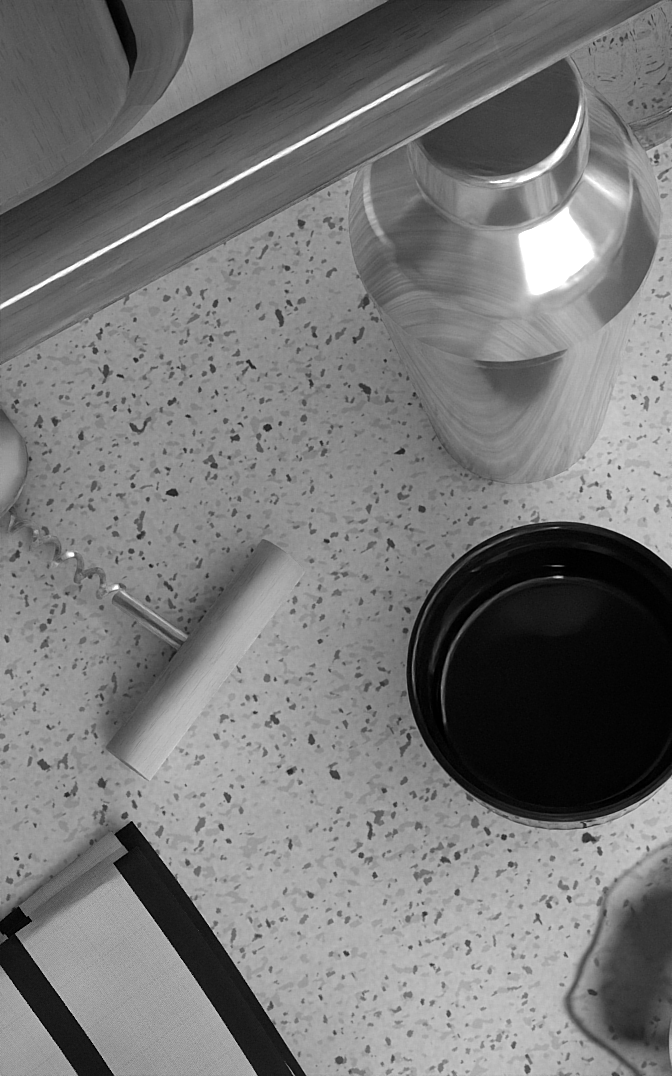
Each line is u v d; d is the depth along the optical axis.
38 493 0.898
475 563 0.835
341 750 0.861
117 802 0.864
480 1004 0.833
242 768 0.863
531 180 0.655
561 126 0.655
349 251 0.911
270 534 0.885
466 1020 0.832
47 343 0.913
